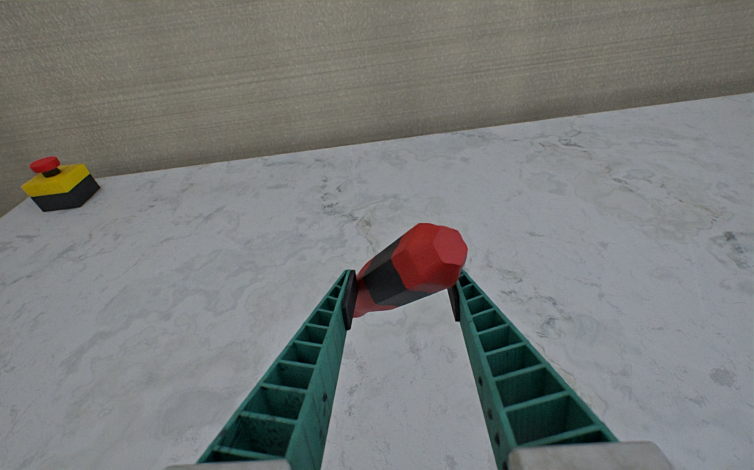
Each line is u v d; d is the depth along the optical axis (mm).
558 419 85
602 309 351
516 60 682
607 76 718
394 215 510
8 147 692
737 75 744
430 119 739
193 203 596
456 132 705
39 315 427
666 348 313
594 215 464
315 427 93
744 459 245
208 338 374
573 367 308
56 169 613
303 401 91
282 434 87
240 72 648
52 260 512
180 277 454
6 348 392
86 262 499
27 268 503
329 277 426
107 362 364
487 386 91
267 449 92
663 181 506
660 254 399
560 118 705
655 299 354
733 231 415
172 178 678
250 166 683
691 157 546
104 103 659
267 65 645
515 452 68
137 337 385
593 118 689
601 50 685
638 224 441
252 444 93
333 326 123
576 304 359
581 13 642
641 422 270
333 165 650
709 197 468
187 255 488
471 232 463
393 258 134
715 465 244
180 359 357
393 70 672
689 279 368
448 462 262
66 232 567
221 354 357
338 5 598
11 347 393
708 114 652
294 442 79
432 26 632
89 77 630
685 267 381
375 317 372
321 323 136
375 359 334
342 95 691
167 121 690
